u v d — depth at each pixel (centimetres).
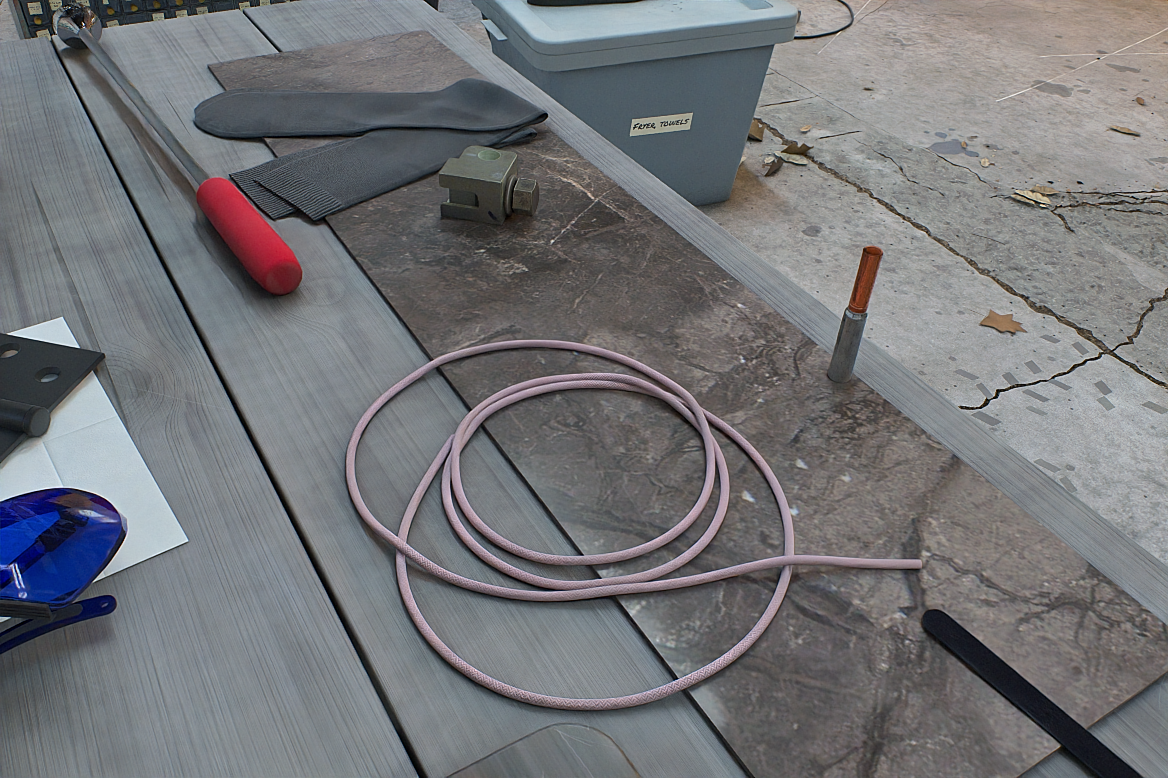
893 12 328.5
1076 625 37.1
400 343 49.0
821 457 43.6
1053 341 188.5
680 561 38.2
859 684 34.7
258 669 34.4
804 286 199.3
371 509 40.4
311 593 37.0
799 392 47.0
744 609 37.0
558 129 68.2
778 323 51.2
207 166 61.9
